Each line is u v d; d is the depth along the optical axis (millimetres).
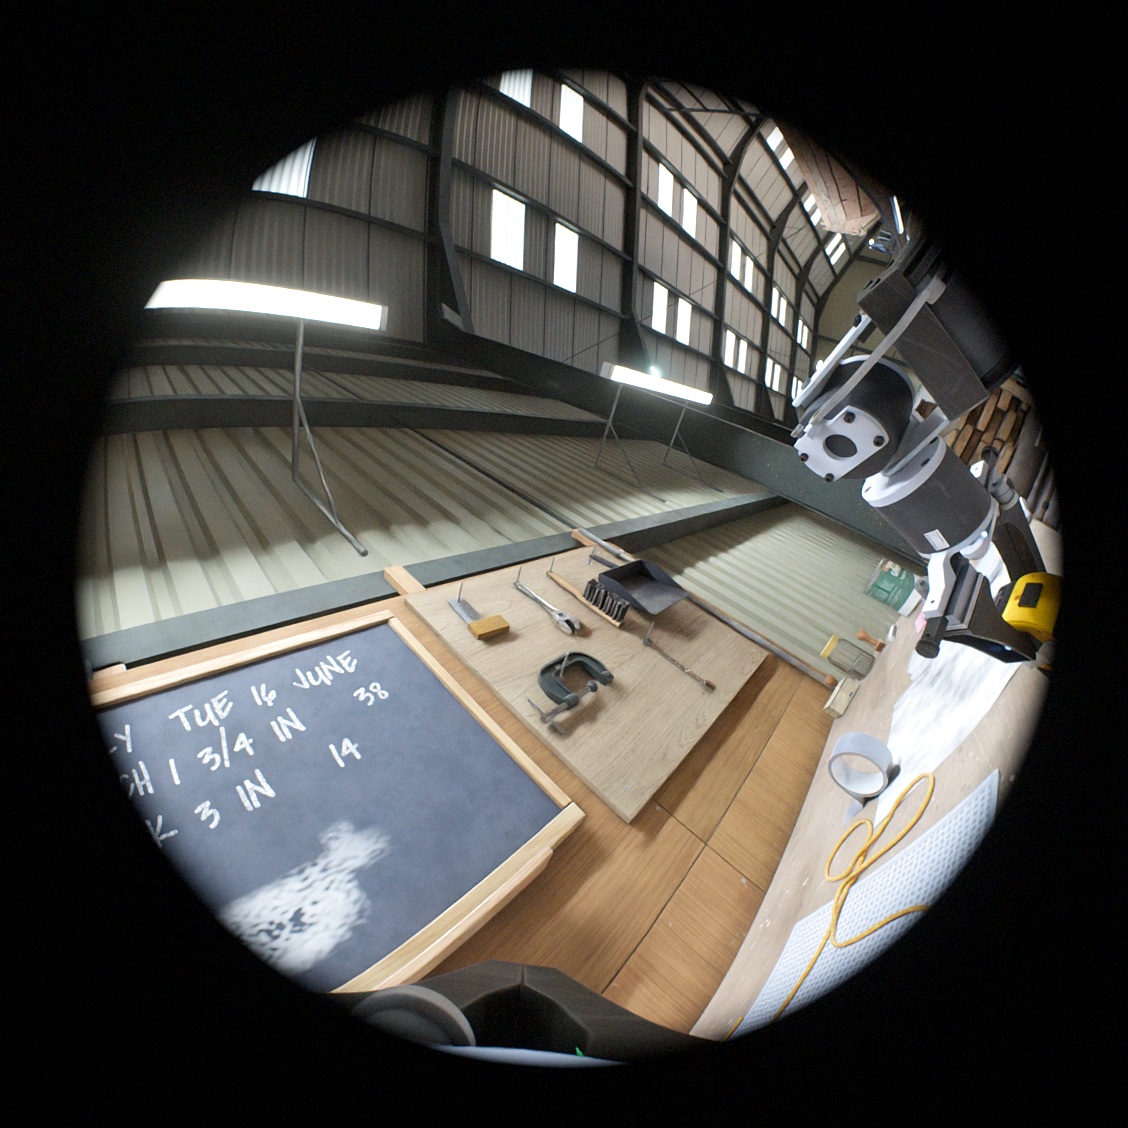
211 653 737
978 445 3204
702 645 1217
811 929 384
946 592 226
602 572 1310
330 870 495
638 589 1365
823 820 624
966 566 230
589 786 737
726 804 780
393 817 583
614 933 539
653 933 549
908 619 938
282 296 1133
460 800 637
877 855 368
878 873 342
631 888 601
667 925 563
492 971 93
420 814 599
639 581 1436
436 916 488
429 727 736
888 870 328
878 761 468
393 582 1146
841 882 410
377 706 741
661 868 640
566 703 849
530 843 599
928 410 6517
